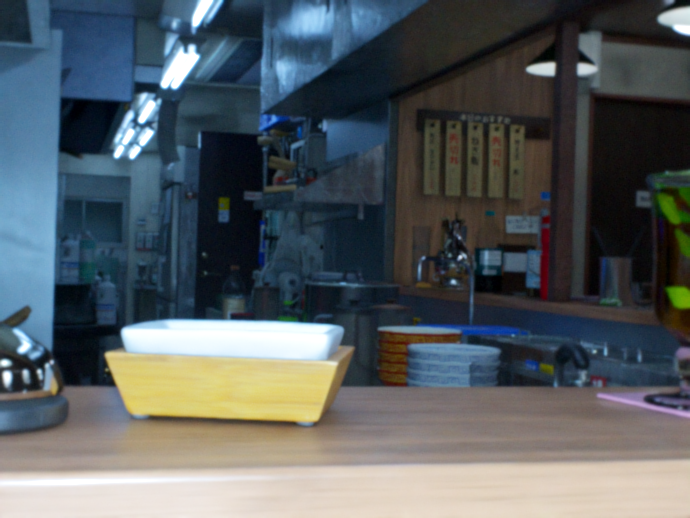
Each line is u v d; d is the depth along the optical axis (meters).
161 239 9.396
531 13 2.791
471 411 0.646
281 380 0.558
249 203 8.203
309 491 0.454
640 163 5.658
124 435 0.521
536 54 4.433
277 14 4.752
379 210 4.356
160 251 9.451
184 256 8.566
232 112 8.922
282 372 0.557
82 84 5.393
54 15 5.356
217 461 0.462
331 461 0.470
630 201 5.644
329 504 0.456
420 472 0.467
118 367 0.566
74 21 5.381
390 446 0.514
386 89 4.089
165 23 3.759
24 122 4.123
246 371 0.559
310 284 3.350
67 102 6.449
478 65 3.459
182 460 0.462
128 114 9.262
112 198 15.505
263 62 4.896
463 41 3.167
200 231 8.108
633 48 5.572
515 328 2.935
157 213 12.538
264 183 7.376
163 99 7.565
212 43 6.072
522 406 0.677
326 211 4.992
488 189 4.343
